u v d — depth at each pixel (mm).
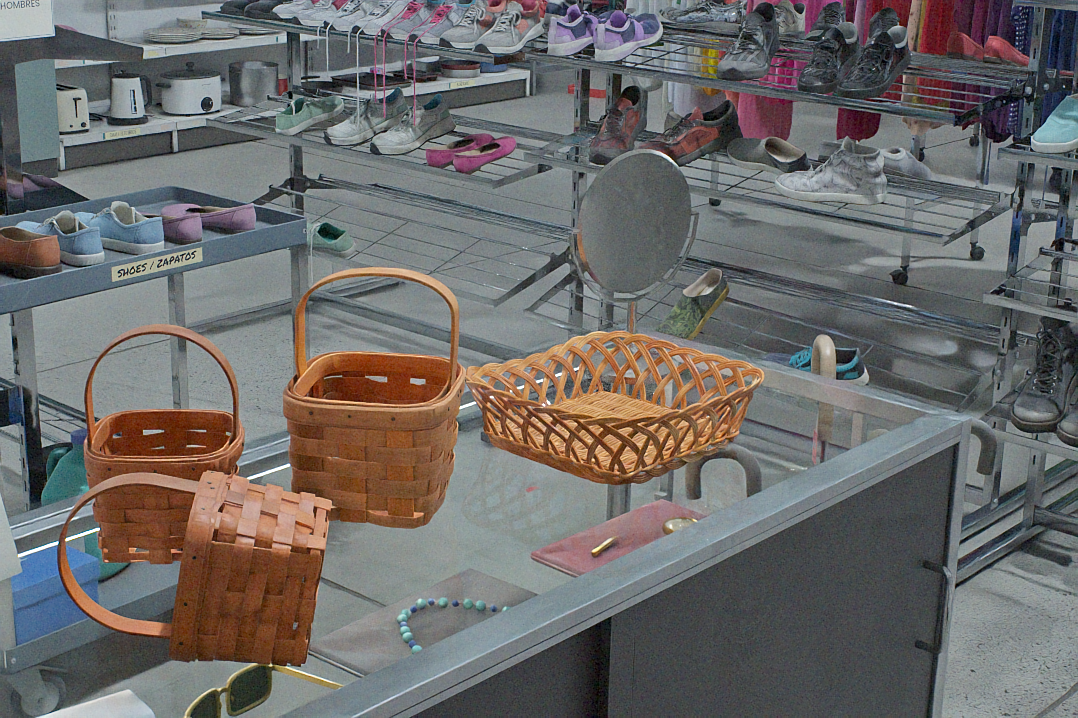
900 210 7312
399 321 5385
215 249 3193
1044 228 7056
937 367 5273
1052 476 4327
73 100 7684
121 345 5301
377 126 4962
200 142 8228
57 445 3625
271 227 3288
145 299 5785
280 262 6279
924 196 6321
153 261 3088
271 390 4934
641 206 2019
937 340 5540
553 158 4338
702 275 4374
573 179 4769
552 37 4271
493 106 9546
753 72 3951
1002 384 4006
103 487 1335
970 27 5636
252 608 1313
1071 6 3349
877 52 3805
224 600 1310
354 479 1600
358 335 5453
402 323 5377
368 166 7943
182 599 1300
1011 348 3991
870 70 3788
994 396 4027
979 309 5894
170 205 3589
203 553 1293
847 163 3846
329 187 5701
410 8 4732
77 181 7495
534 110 9453
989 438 2319
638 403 1915
